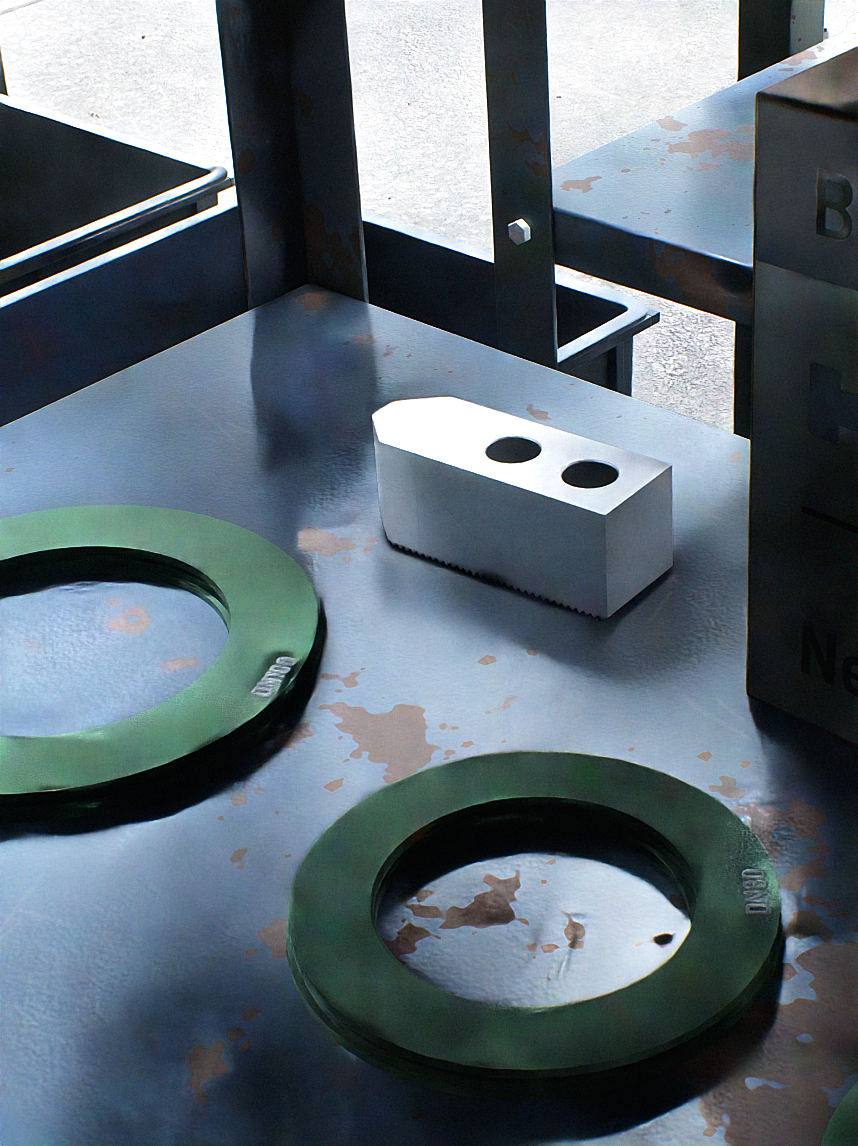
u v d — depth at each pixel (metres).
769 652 0.706
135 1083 0.591
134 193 1.864
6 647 0.774
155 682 0.750
